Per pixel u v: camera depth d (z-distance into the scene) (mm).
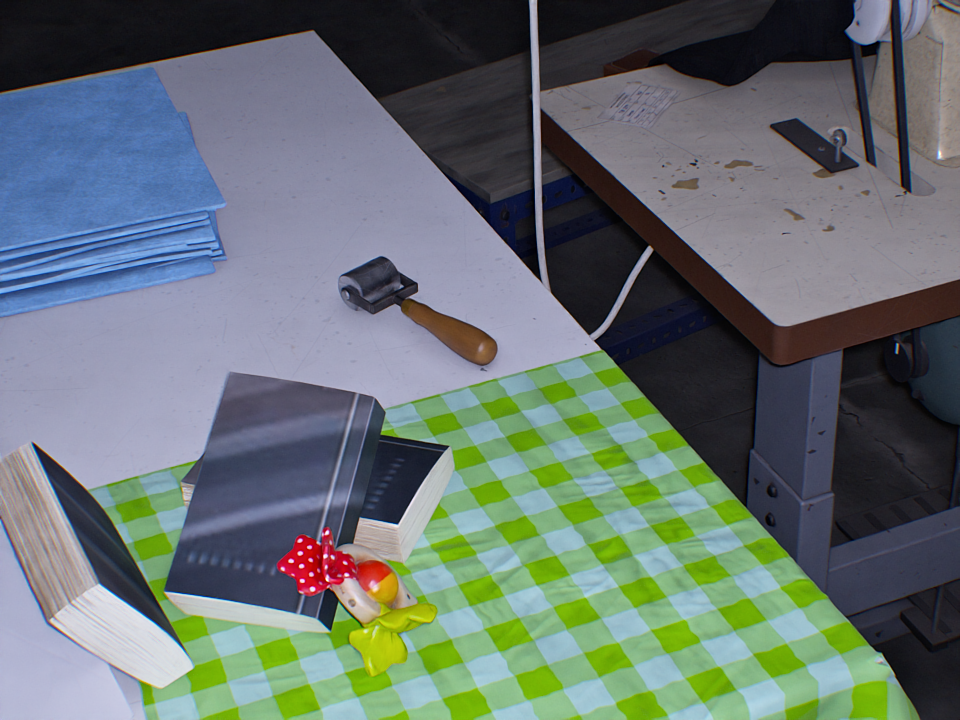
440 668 1200
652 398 2782
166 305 1612
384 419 1447
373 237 1702
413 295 1610
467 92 2673
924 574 1990
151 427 1452
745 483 2591
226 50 2093
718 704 1160
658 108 1913
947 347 1804
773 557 1281
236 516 1241
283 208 1759
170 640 1177
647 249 1784
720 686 1174
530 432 1423
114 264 1635
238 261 1674
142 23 4145
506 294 1604
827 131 1852
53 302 1616
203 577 1219
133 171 1720
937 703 2204
